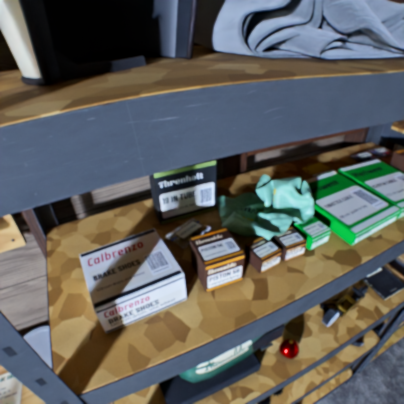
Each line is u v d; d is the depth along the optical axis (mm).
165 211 639
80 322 450
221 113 217
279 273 525
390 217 608
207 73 249
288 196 610
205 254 476
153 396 760
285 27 340
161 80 229
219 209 686
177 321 451
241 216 622
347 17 309
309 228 575
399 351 1674
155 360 397
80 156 188
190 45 337
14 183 176
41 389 305
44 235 633
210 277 478
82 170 194
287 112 244
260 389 765
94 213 822
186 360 420
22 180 177
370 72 266
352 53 353
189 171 605
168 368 411
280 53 341
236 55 383
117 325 436
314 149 1085
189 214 671
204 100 205
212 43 391
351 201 650
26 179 178
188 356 415
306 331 909
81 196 774
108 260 474
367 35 350
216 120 219
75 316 460
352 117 285
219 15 360
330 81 245
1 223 603
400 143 1014
